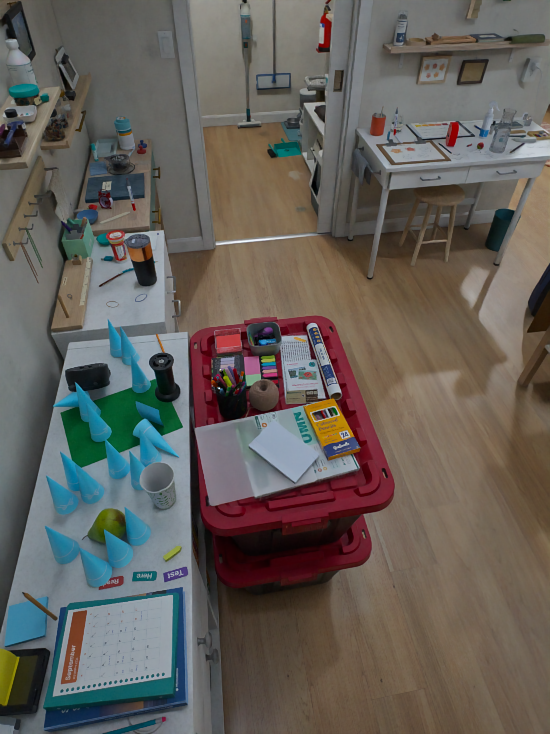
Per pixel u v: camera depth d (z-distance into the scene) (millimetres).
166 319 1678
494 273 3017
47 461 1222
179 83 2465
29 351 1408
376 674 1524
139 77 2415
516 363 2473
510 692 1490
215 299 2842
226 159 4194
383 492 1139
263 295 2868
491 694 1487
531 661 1548
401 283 2947
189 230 3096
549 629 1613
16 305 1356
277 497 1145
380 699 1479
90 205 2044
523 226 3408
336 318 2721
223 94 4542
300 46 4357
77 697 829
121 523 1047
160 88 2467
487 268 3055
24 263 1454
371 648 1575
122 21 2235
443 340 2593
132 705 841
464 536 1837
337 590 1701
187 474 1195
